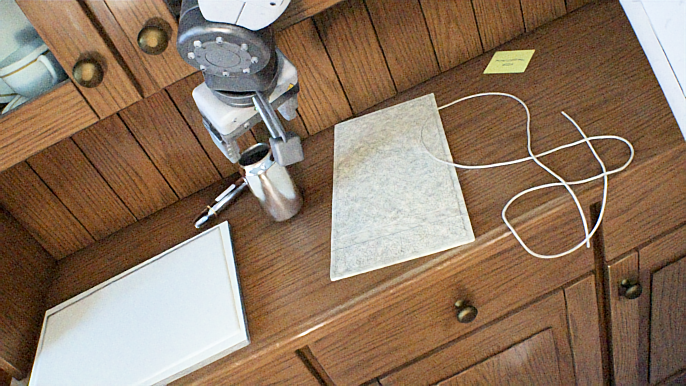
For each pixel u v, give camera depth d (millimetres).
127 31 557
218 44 381
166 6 555
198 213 973
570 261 784
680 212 796
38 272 957
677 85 133
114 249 986
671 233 822
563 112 807
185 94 924
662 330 982
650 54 138
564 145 751
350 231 777
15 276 887
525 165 754
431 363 828
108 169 959
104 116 598
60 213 979
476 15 988
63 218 986
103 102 590
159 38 542
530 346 882
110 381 709
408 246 713
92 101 586
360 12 928
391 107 998
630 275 848
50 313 884
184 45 385
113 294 858
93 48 556
